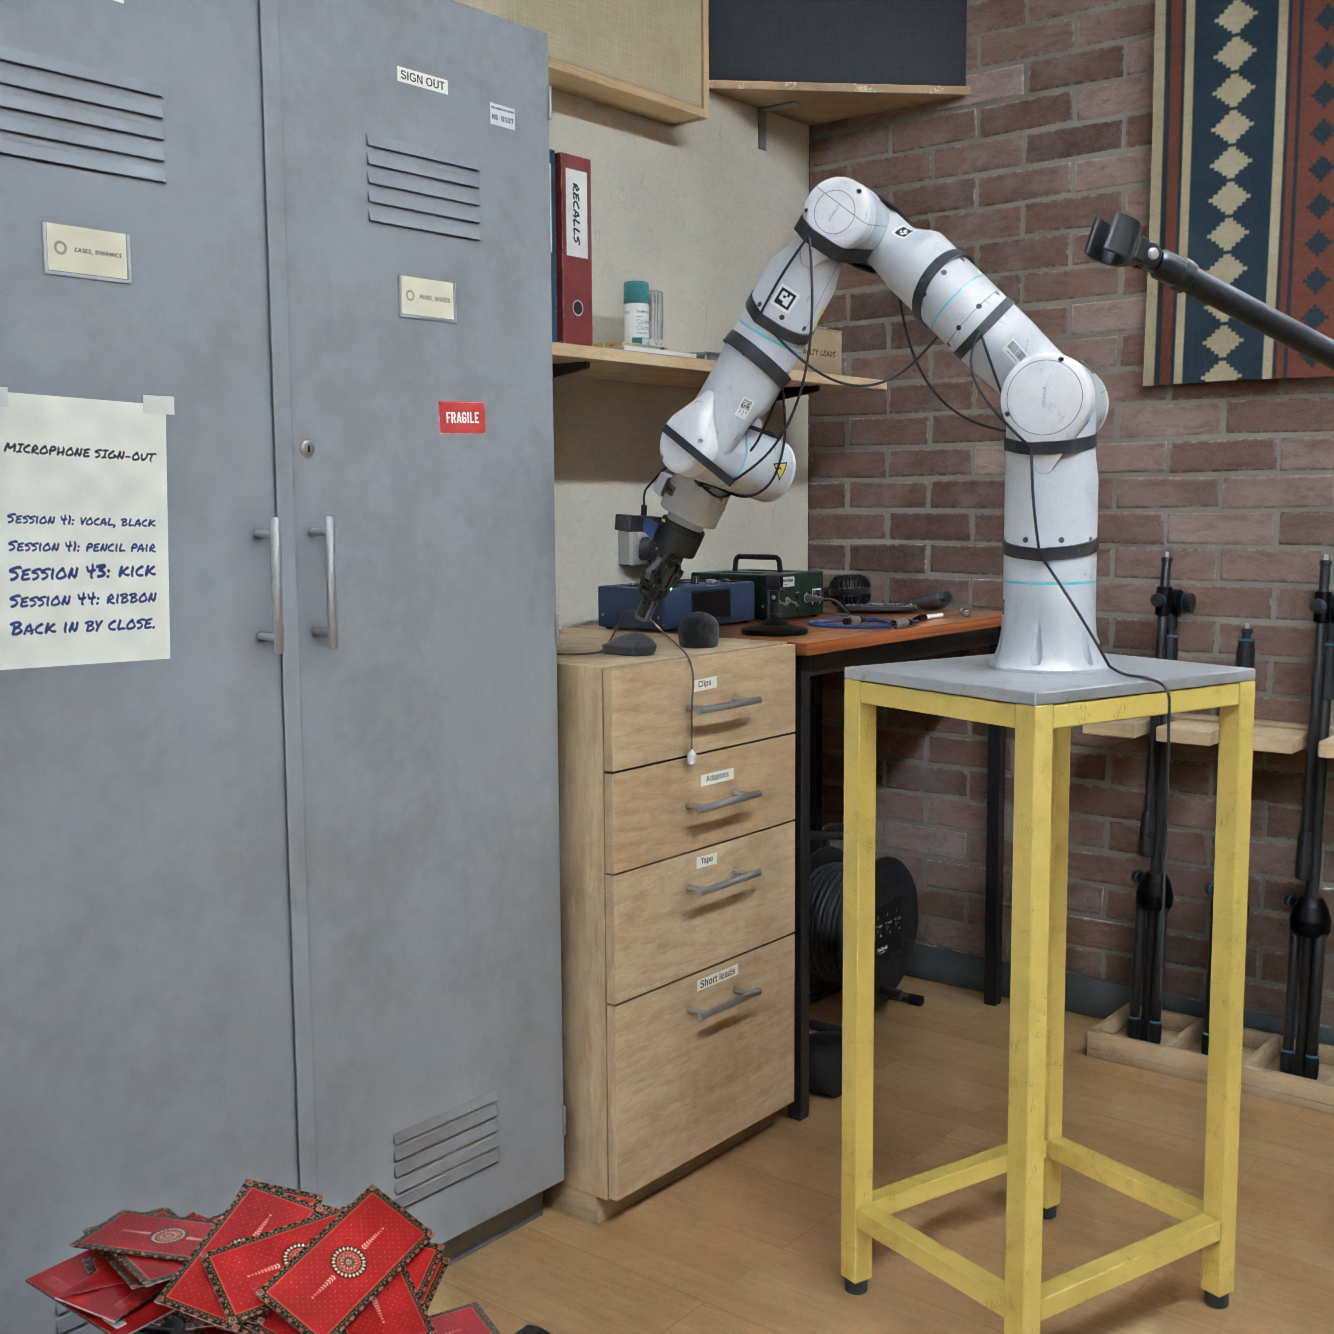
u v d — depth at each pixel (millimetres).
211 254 1759
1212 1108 2084
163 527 1731
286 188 1836
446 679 2096
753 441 2223
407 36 1970
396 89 1961
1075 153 3163
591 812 2285
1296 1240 2298
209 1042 1824
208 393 1768
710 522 2354
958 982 3497
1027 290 3257
